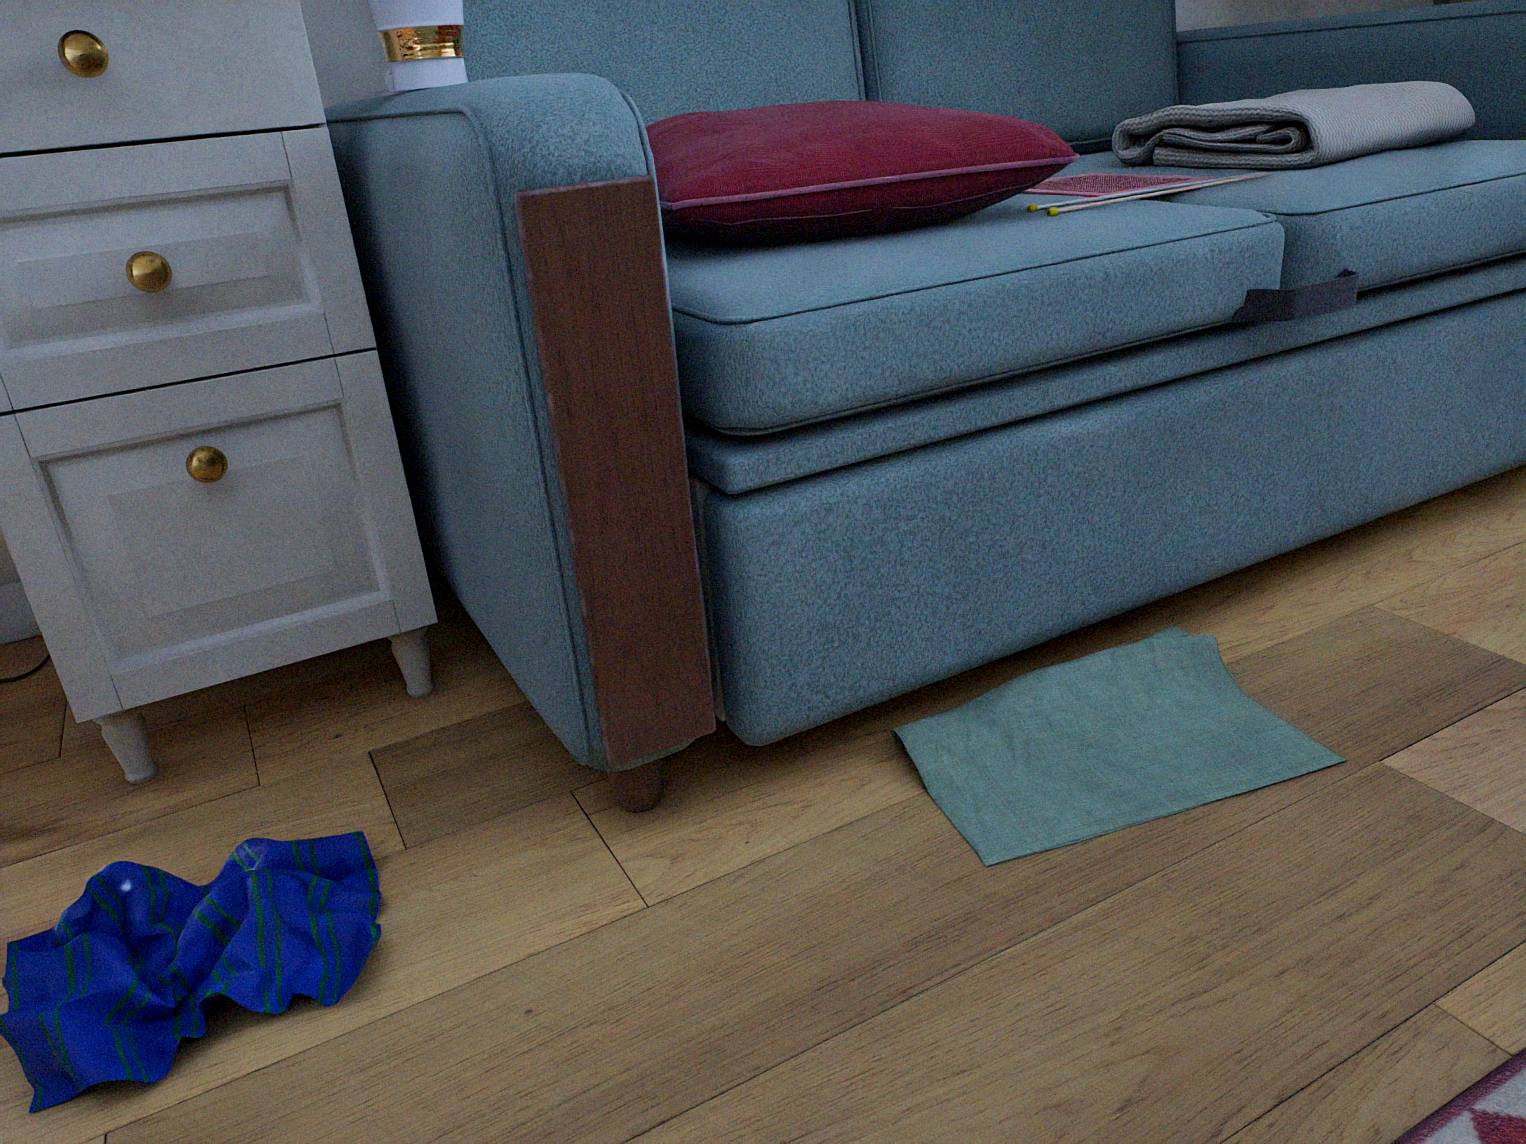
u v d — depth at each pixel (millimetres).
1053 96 1730
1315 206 1081
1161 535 1122
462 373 853
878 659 994
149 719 1234
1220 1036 720
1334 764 976
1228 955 783
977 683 1155
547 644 877
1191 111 1335
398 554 1120
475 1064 751
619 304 762
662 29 1439
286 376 1016
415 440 1177
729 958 822
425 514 1240
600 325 760
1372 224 1099
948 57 1639
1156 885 854
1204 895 840
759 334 817
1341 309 1141
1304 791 945
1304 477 1204
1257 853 878
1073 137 1782
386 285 1060
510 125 710
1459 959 762
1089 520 1065
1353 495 1256
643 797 987
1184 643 1109
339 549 1093
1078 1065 709
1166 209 1091
